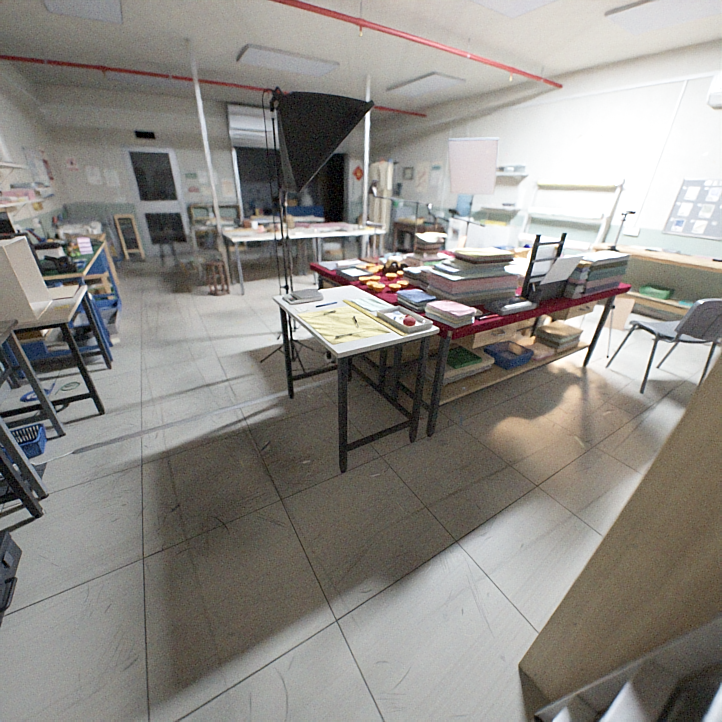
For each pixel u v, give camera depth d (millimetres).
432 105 6332
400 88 5195
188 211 6893
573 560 1355
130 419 2110
